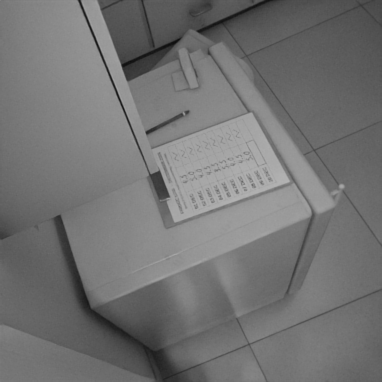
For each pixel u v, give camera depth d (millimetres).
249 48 2265
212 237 1017
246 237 998
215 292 1265
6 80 457
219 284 1207
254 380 1616
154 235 1055
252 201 1031
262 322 1694
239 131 1112
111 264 1050
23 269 770
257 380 1614
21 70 453
